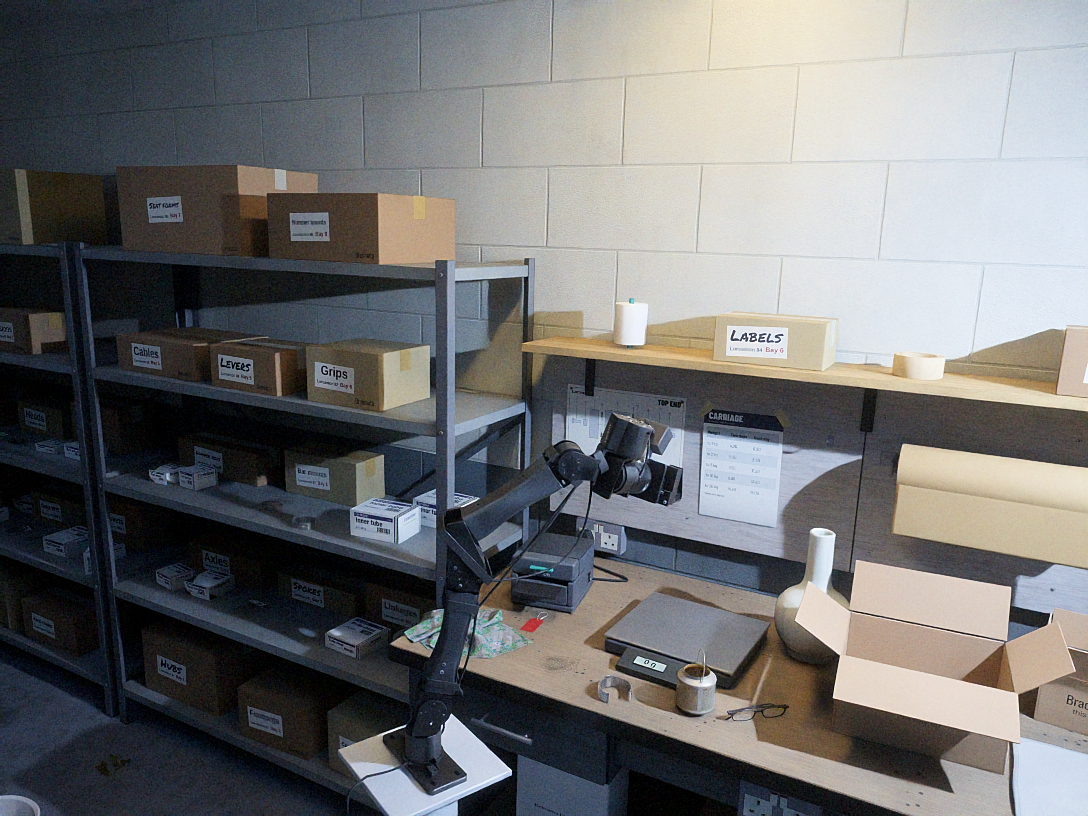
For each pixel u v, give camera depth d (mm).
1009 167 1766
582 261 2293
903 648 1715
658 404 2220
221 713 2848
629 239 2214
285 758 2631
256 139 2800
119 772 2767
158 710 2918
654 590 2201
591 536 2378
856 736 1571
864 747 1542
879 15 1832
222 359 2459
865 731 1562
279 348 2438
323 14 2569
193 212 2439
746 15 1967
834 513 2047
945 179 1828
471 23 2326
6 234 2900
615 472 1363
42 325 3009
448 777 1396
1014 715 1398
